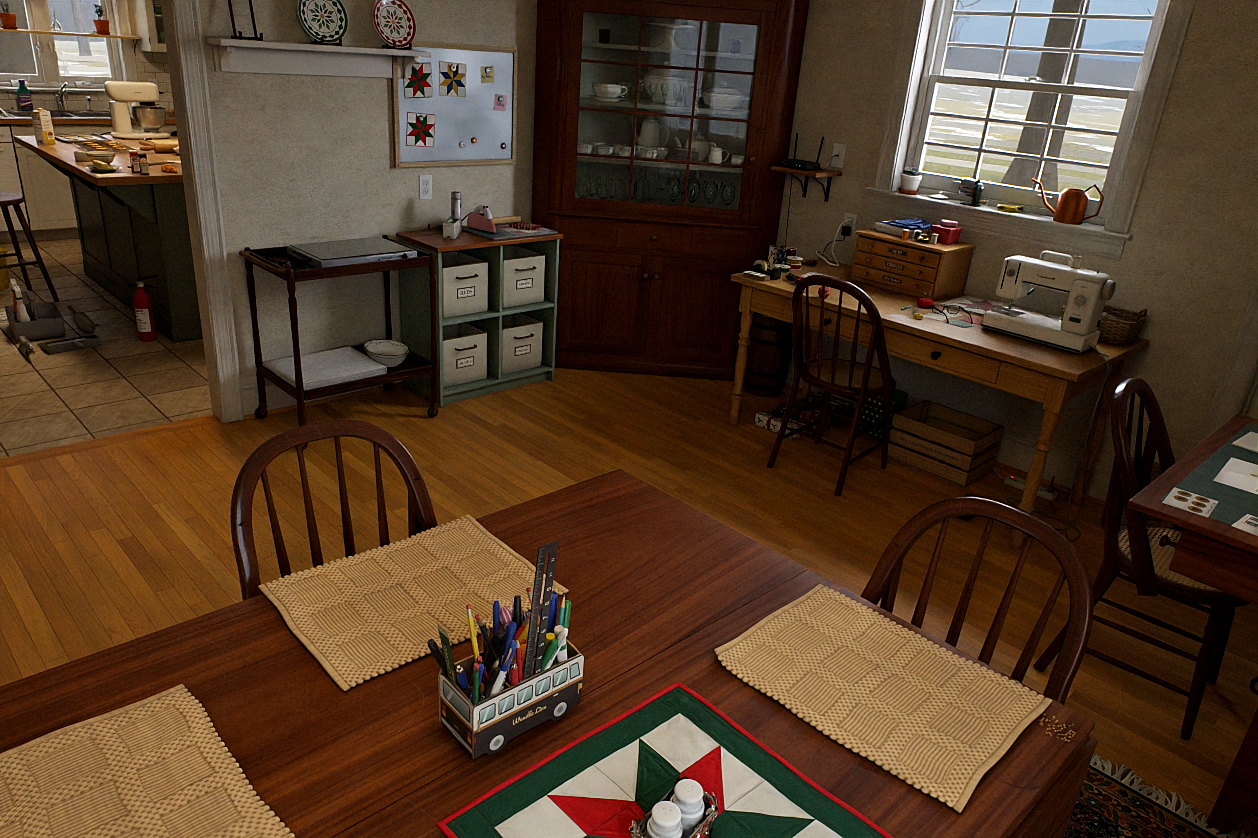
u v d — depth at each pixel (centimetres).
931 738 136.3
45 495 328.9
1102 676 273.9
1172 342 353.4
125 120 574.6
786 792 124.3
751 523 347.9
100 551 297.6
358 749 126.4
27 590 275.1
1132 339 349.1
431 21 404.5
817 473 394.7
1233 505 218.0
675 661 149.7
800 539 339.0
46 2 683.4
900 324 352.6
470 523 186.3
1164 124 338.6
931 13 400.1
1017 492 391.5
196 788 117.3
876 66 418.2
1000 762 133.1
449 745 128.3
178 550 301.6
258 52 356.2
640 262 475.0
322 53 373.7
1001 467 414.8
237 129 362.1
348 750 126.0
